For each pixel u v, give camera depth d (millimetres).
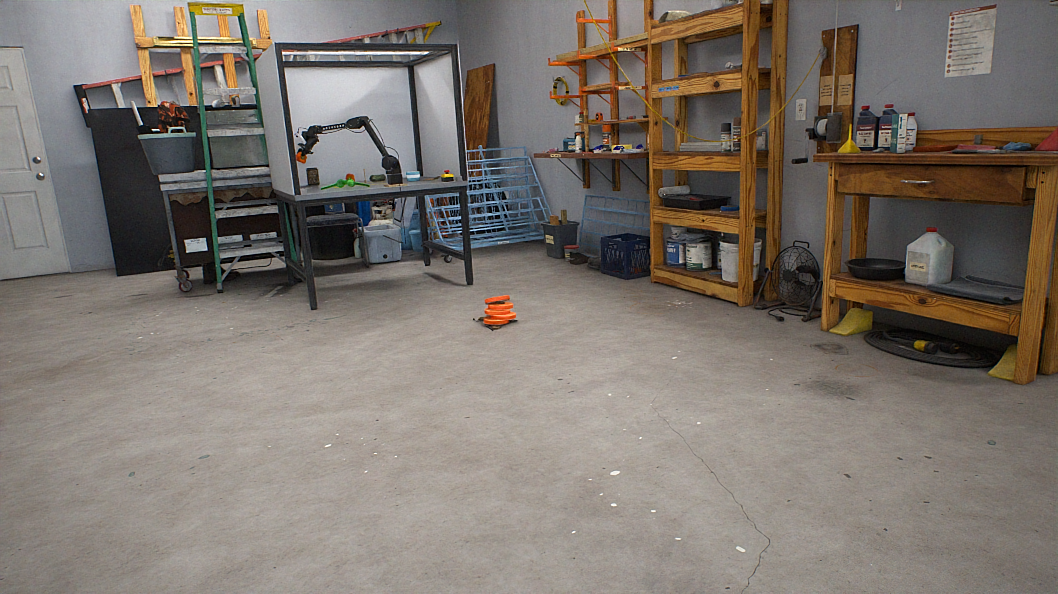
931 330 3333
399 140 5599
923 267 3073
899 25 3238
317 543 1883
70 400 3096
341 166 5421
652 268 4742
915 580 1603
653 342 3465
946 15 3042
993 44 2891
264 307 4680
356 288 5123
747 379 2901
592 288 4707
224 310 4657
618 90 5284
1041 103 2768
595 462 2254
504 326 3899
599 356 3297
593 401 2758
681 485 2081
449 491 2121
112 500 2179
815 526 1835
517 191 6746
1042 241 2551
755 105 3789
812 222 3859
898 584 1593
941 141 3119
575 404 2738
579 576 1684
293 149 4278
